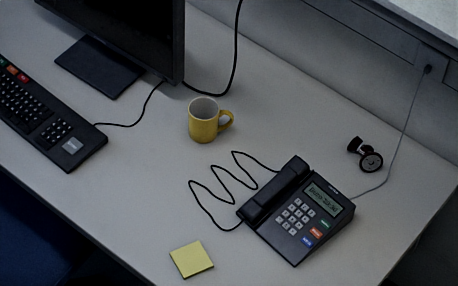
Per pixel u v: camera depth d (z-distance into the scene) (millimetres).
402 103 2300
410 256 2692
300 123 2366
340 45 2319
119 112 2359
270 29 2465
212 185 2230
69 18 2410
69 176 2225
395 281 2829
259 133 2339
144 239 2124
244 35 2557
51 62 2457
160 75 2308
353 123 2375
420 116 2285
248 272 2083
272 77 2461
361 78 2345
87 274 2897
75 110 2356
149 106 2376
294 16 2366
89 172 2236
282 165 2279
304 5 2263
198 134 2278
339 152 2313
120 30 2288
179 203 2192
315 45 2384
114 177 2230
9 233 2442
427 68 2083
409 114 2164
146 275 2065
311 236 2113
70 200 2181
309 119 2376
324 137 2341
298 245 2108
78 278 2787
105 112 2357
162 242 2122
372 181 2261
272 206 2171
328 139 2338
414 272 2730
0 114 2317
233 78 2452
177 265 2074
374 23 2139
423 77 2191
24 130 2282
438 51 2057
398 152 2323
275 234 2129
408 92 2260
